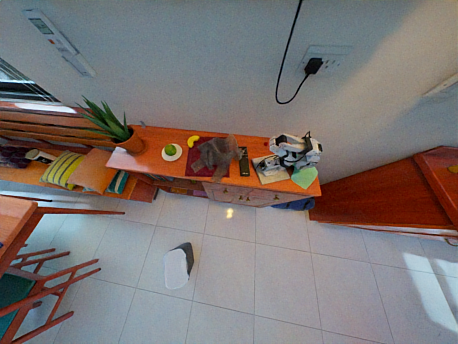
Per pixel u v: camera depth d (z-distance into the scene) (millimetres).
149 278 1089
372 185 757
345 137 569
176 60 380
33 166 1111
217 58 360
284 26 282
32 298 707
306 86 393
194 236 1216
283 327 936
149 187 1222
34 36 376
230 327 946
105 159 873
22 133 987
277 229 1217
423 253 1096
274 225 1233
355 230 1190
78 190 1000
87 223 1300
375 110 430
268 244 1166
